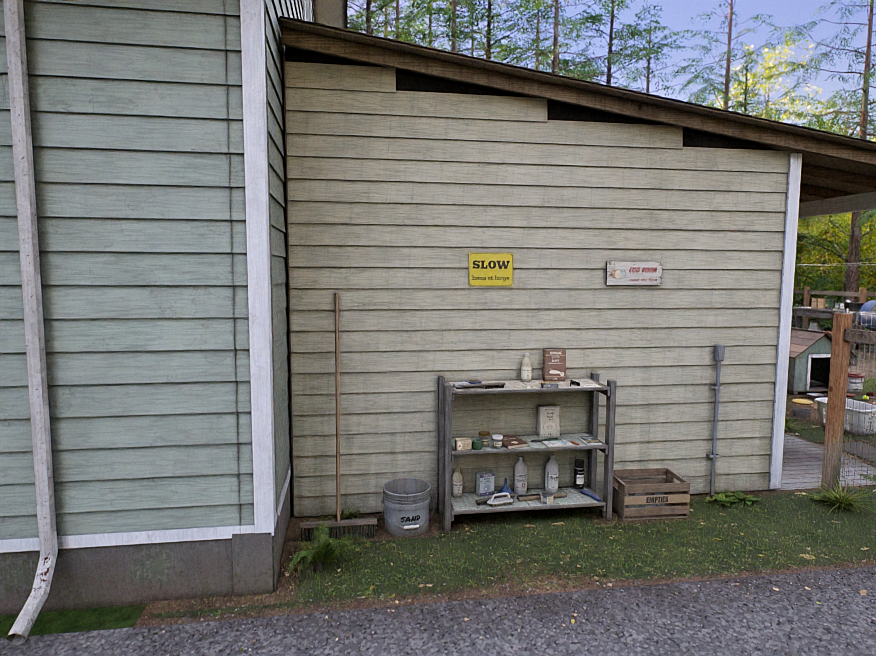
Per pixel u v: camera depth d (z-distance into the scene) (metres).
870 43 12.904
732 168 4.050
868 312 11.324
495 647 2.521
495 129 3.774
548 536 3.573
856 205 4.960
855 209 4.970
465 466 3.965
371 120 3.651
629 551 3.387
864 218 11.886
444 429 3.622
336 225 3.684
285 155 3.591
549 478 3.962
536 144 3.829
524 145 3.817
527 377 3.875
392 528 3.576
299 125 3.585
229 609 2.789
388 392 3.842
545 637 2.591
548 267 3.916
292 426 3.763
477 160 3.772
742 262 4.134
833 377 4.277
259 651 2.486
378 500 3.900
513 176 3.821
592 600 2.886
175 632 2.614
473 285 3.844
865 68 12.984
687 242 4.055
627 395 4.101
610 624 2.690
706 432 4.224
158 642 2.543
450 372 3.892
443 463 3.869
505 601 2.873
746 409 4.257
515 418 3.990
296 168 3.608
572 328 3.994
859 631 2.646
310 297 3.700
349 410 3.806
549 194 3.872
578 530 3.662
